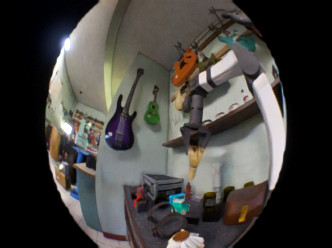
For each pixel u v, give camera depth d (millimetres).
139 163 775
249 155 239
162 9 549
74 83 1280
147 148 887
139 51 1292
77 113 2174
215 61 460
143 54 1368
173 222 196
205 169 512
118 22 550
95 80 1669
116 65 1480
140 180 714
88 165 510
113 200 456
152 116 935
